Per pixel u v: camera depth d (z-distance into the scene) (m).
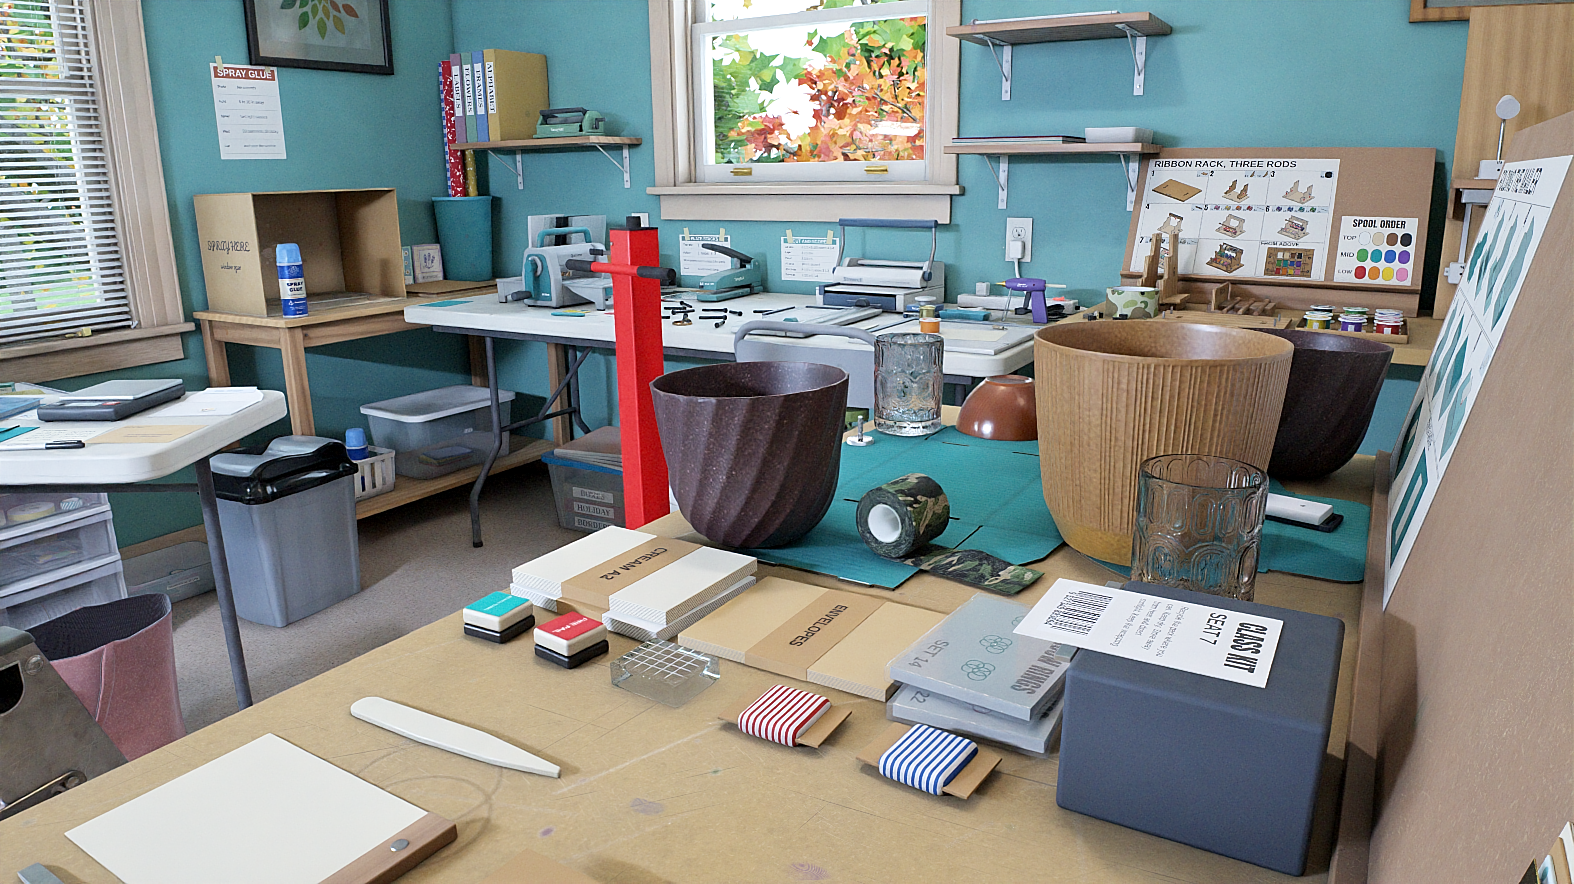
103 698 1.667
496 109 3.201
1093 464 0.718
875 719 0.545
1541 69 1.820
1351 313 1.913
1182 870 0.419
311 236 3.128
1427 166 2.068
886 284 2.676
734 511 0.751
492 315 2.674
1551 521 0.327
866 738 0.527
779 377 0.864
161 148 2.750
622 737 0.530
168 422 1.596
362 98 3.281
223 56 2.862
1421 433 0.796
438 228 3.515
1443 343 0.876
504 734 0.533
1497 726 0.301
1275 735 0.401
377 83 3.321
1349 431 0.908
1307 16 2.173
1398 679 0.499
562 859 0.433
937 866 0.426
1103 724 0.440
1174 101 2.364
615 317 1.832
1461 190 1.851
